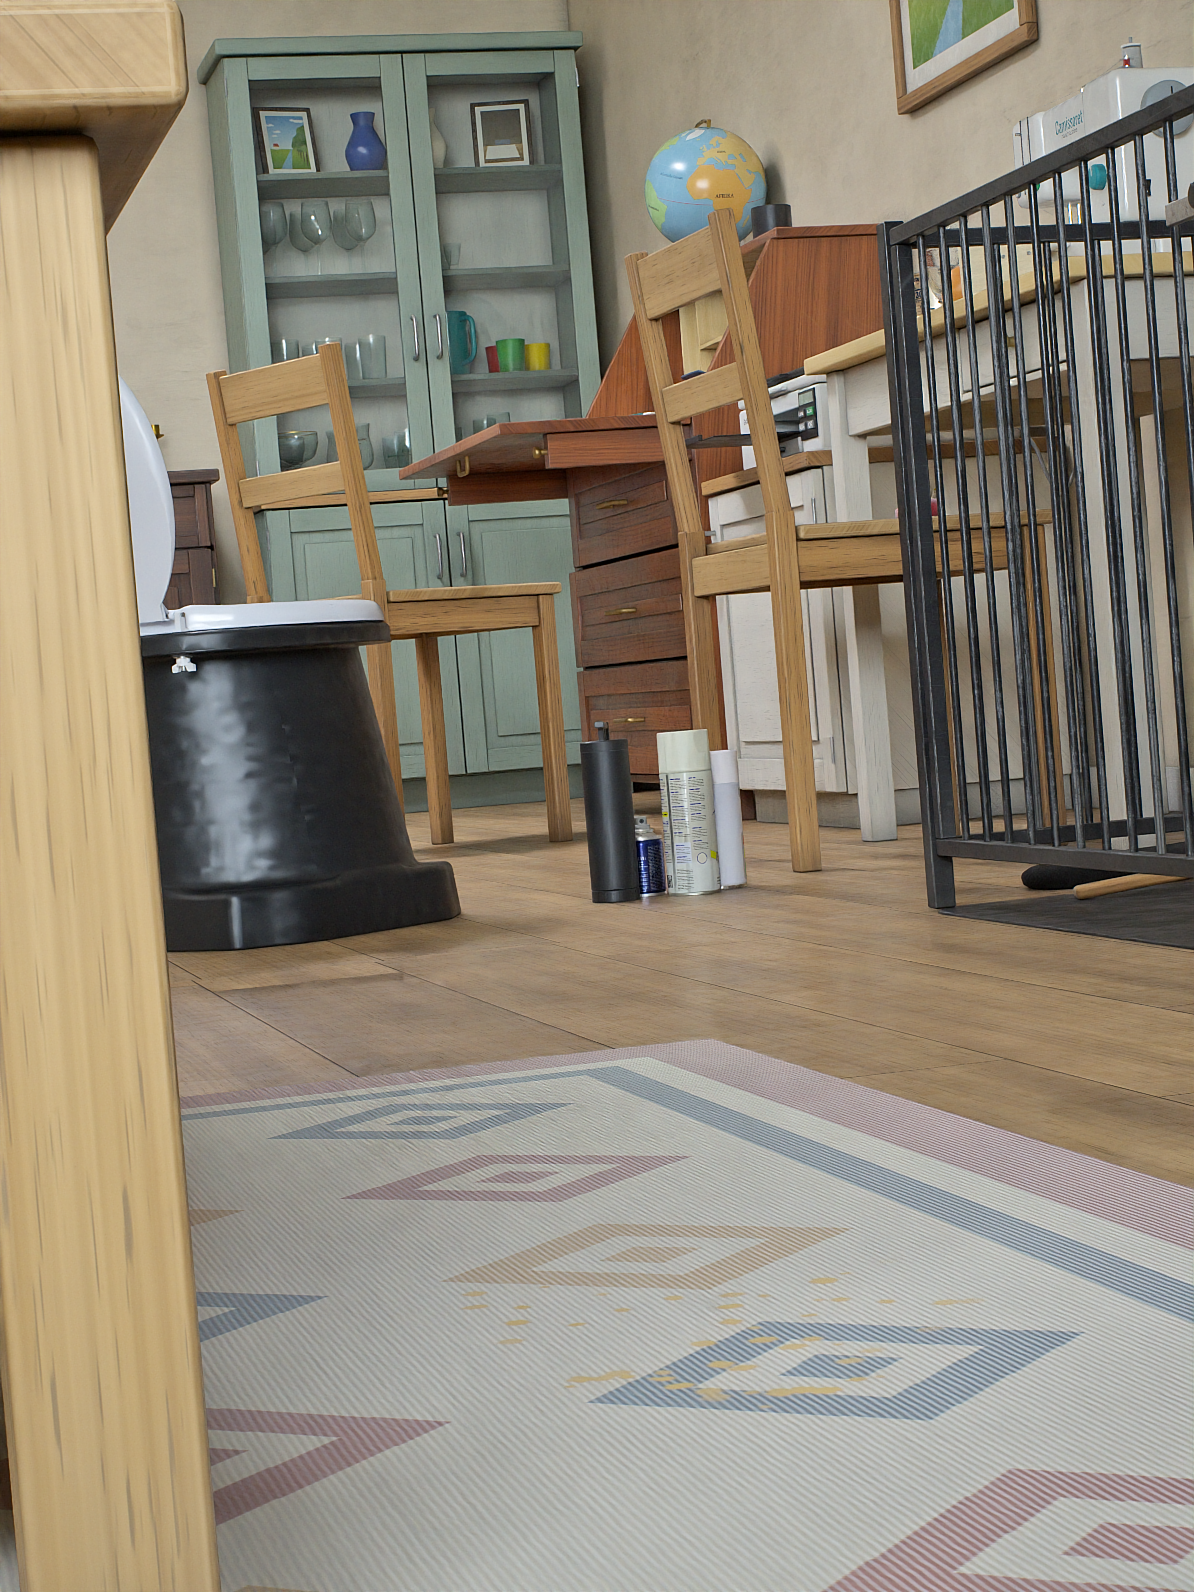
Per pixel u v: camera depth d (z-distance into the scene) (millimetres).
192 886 3520
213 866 3519
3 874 752
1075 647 3267
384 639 3682
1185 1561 849
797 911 3380
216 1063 2338
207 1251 1472
